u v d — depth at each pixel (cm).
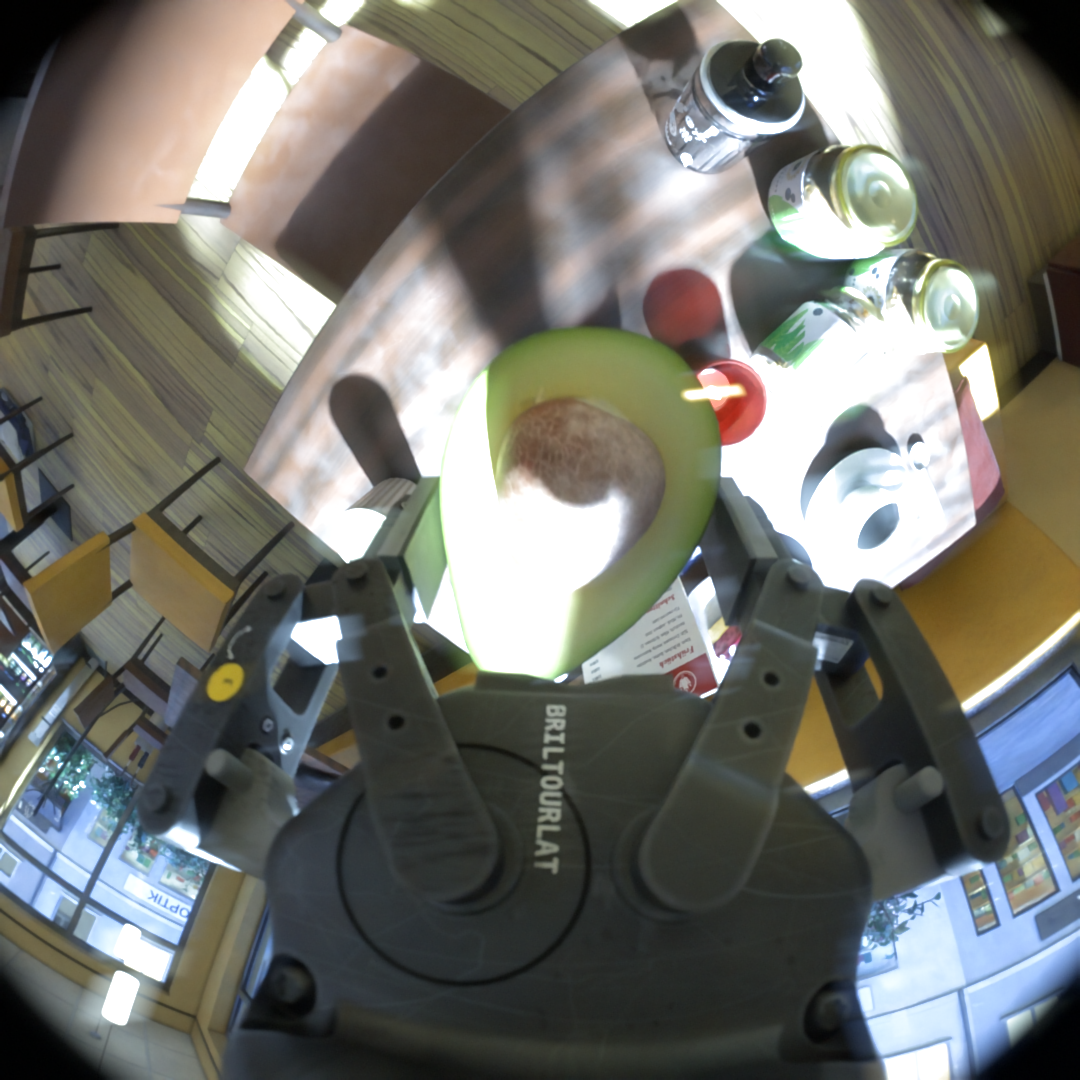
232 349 102.4
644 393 9.2
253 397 111.8
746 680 5.0
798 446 35.7
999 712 55.3
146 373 105.8
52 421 116.9
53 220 18.3
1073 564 41.3
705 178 23.7
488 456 10.2
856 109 50.3
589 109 21.3
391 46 31.2
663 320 31.0
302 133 38.9
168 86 17.7
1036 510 59.5
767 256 26.5
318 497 43.5
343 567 8.1
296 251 50.7
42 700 193.0
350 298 31.3
